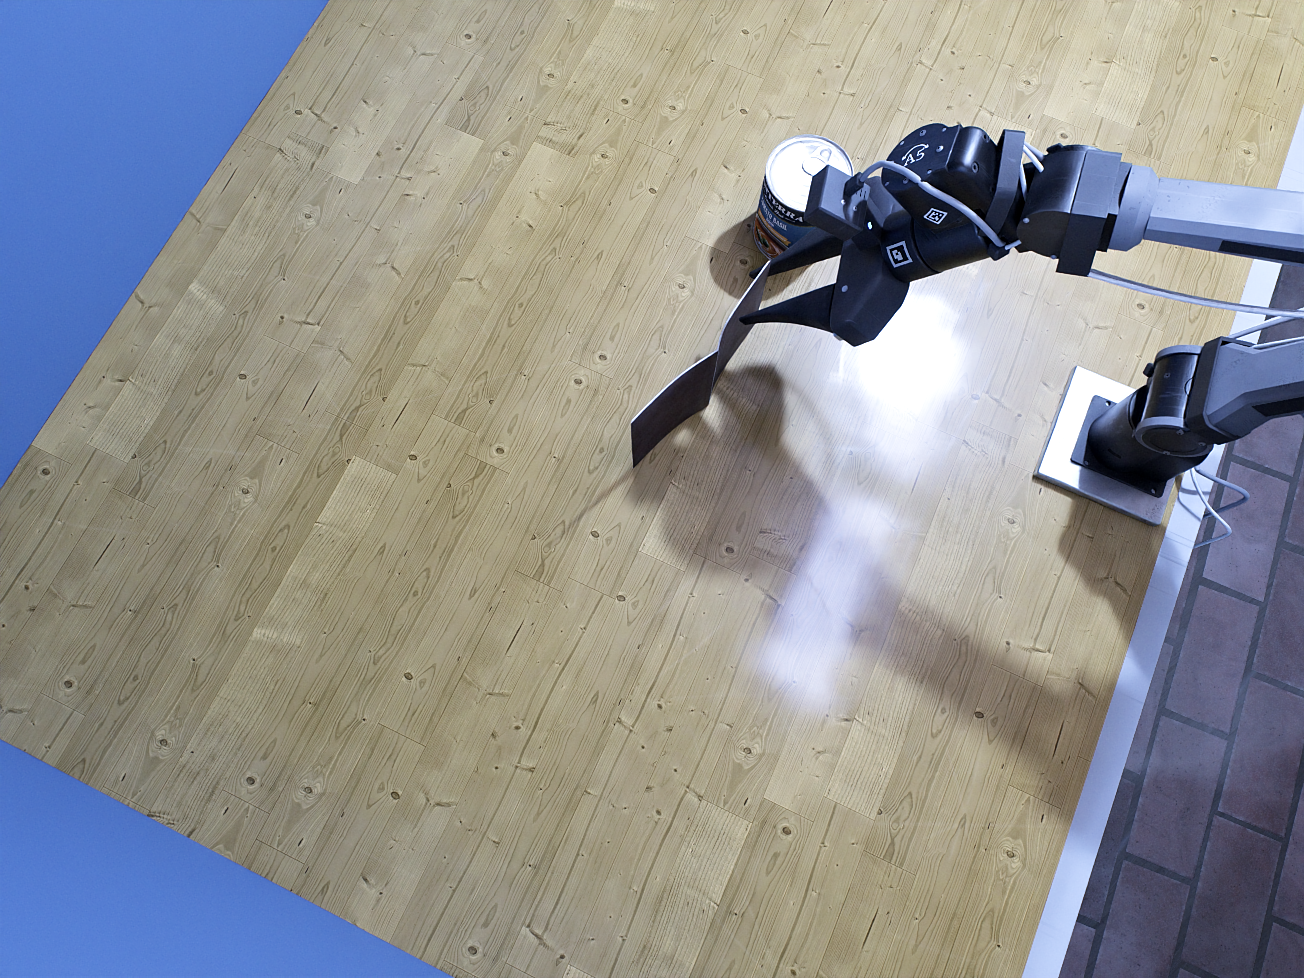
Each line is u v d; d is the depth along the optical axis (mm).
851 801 881
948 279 1026
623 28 1112
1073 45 1108
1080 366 999
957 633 923
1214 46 1108
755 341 1005
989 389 992
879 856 868
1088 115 1082
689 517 953
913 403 987
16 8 759
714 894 859
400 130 1073
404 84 1090
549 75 1094
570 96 1086
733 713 902
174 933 660
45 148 839
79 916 618
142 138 939
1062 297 1021
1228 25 1116
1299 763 1601
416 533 948
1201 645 1652
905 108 1084
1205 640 1654
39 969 533
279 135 1071
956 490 962
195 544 944
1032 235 662
